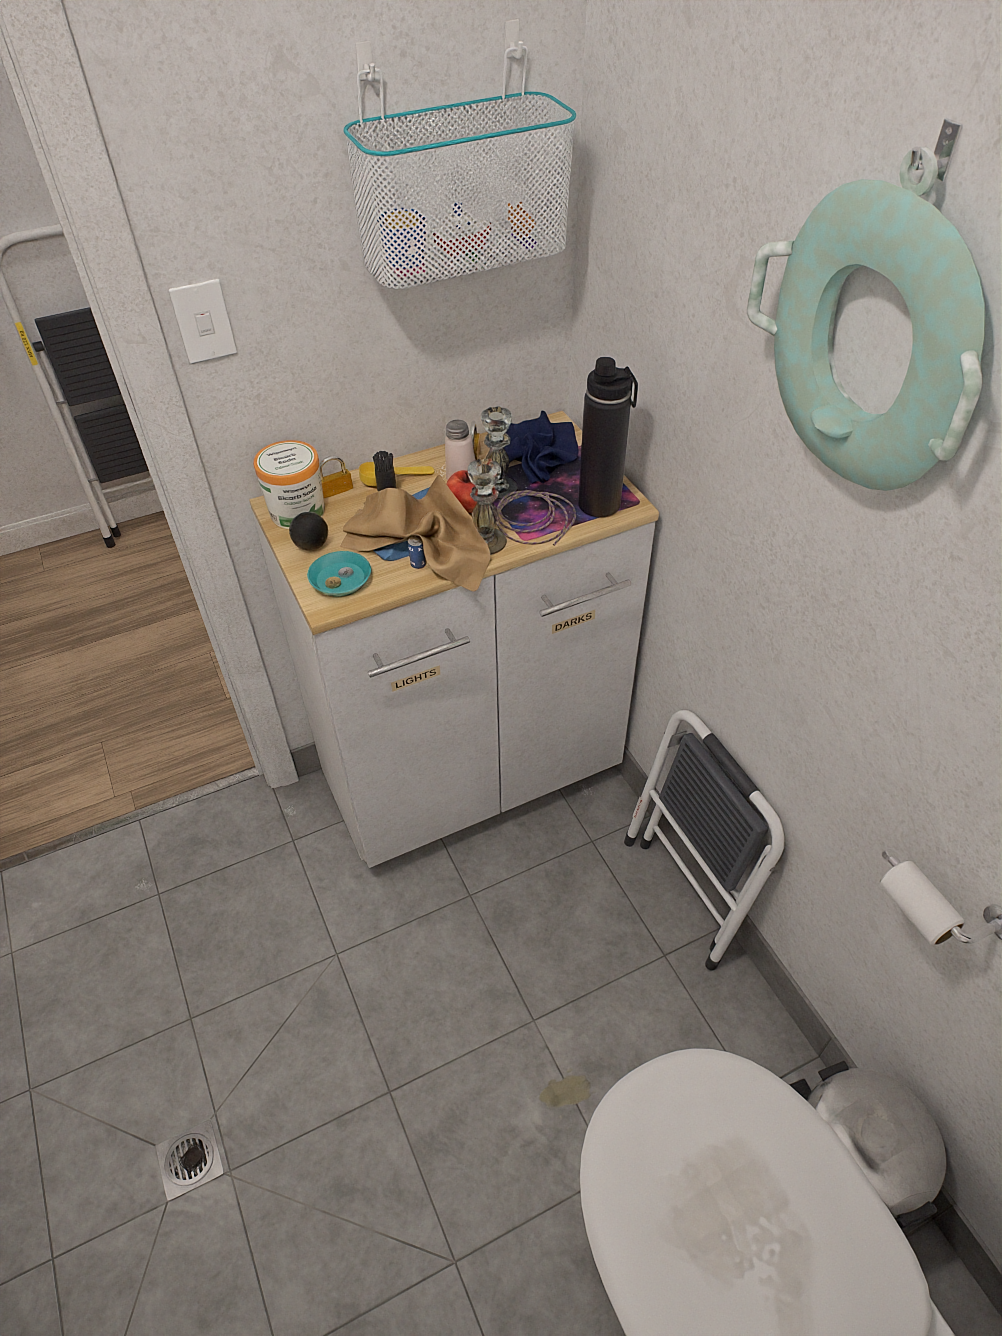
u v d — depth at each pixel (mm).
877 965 1469
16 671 2421
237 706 2003
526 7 1285
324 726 1754
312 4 1171
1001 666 1033
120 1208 1584
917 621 1129
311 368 1506
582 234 1538
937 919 1167
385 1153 1638
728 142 1148
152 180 1223
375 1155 1636
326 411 1571
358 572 1471
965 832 1178
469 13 1258
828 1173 1203
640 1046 1760
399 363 1572
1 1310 1487
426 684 1615
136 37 1114
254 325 1416
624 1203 1181
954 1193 1488
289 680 1966
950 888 1242
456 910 1952
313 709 1850
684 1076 1286
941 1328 1130
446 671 1615
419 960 1879
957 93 852
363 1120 1675
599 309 1570
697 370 1371
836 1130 1399
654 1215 1171
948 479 1012
